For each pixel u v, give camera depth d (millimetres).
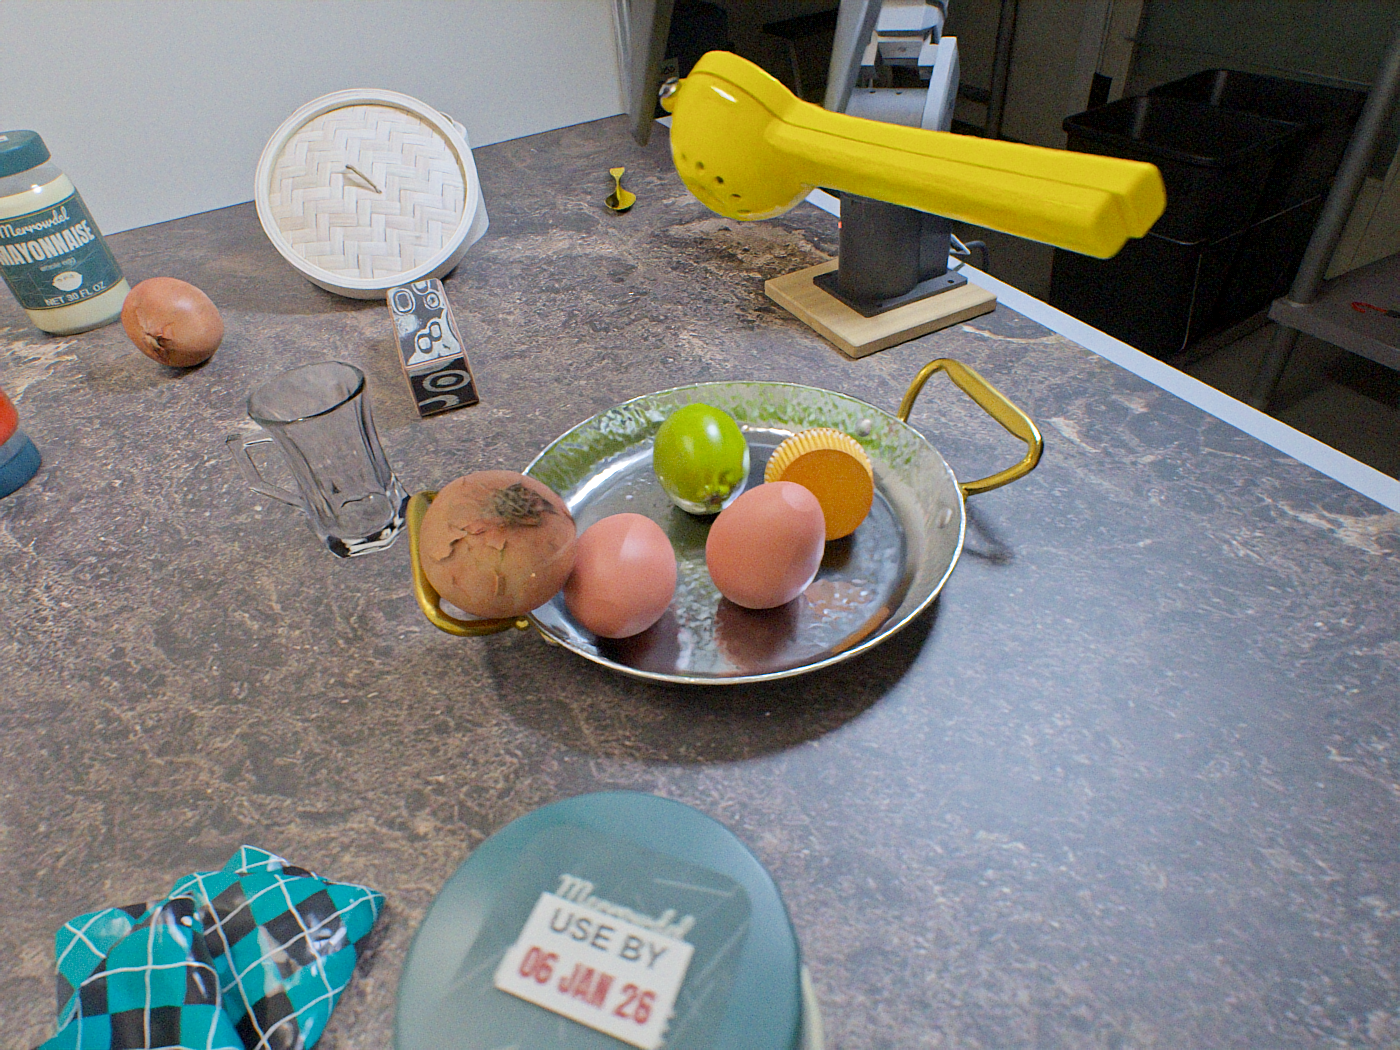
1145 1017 302
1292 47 2116
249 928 333
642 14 344
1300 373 1865
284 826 391
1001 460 545
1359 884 330
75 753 434
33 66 913
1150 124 1877
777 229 856
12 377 763
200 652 480
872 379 631
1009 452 551
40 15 893
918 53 627
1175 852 345
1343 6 1908
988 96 2775
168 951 302
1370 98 1360
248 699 451
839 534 475
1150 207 217
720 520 440
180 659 478
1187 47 2346
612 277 806
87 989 290
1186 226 1675
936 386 616
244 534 558
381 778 406
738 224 875
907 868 350
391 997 330
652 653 446
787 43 2630
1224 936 320
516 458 596
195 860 382
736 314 727
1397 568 448
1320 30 1964
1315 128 1666
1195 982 309
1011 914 333
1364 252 2037
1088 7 2433
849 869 352
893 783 380
